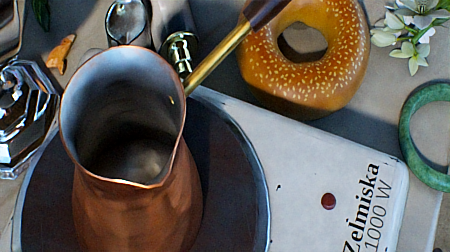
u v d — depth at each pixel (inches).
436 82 24.93
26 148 23.67
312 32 25.87
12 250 19.86
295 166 20.98
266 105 23.95
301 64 23.83
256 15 17.91
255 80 23.78
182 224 18.67
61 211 20.00
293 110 23.57
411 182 23.38
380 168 20.91
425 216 22.88
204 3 26.47
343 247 19.93
